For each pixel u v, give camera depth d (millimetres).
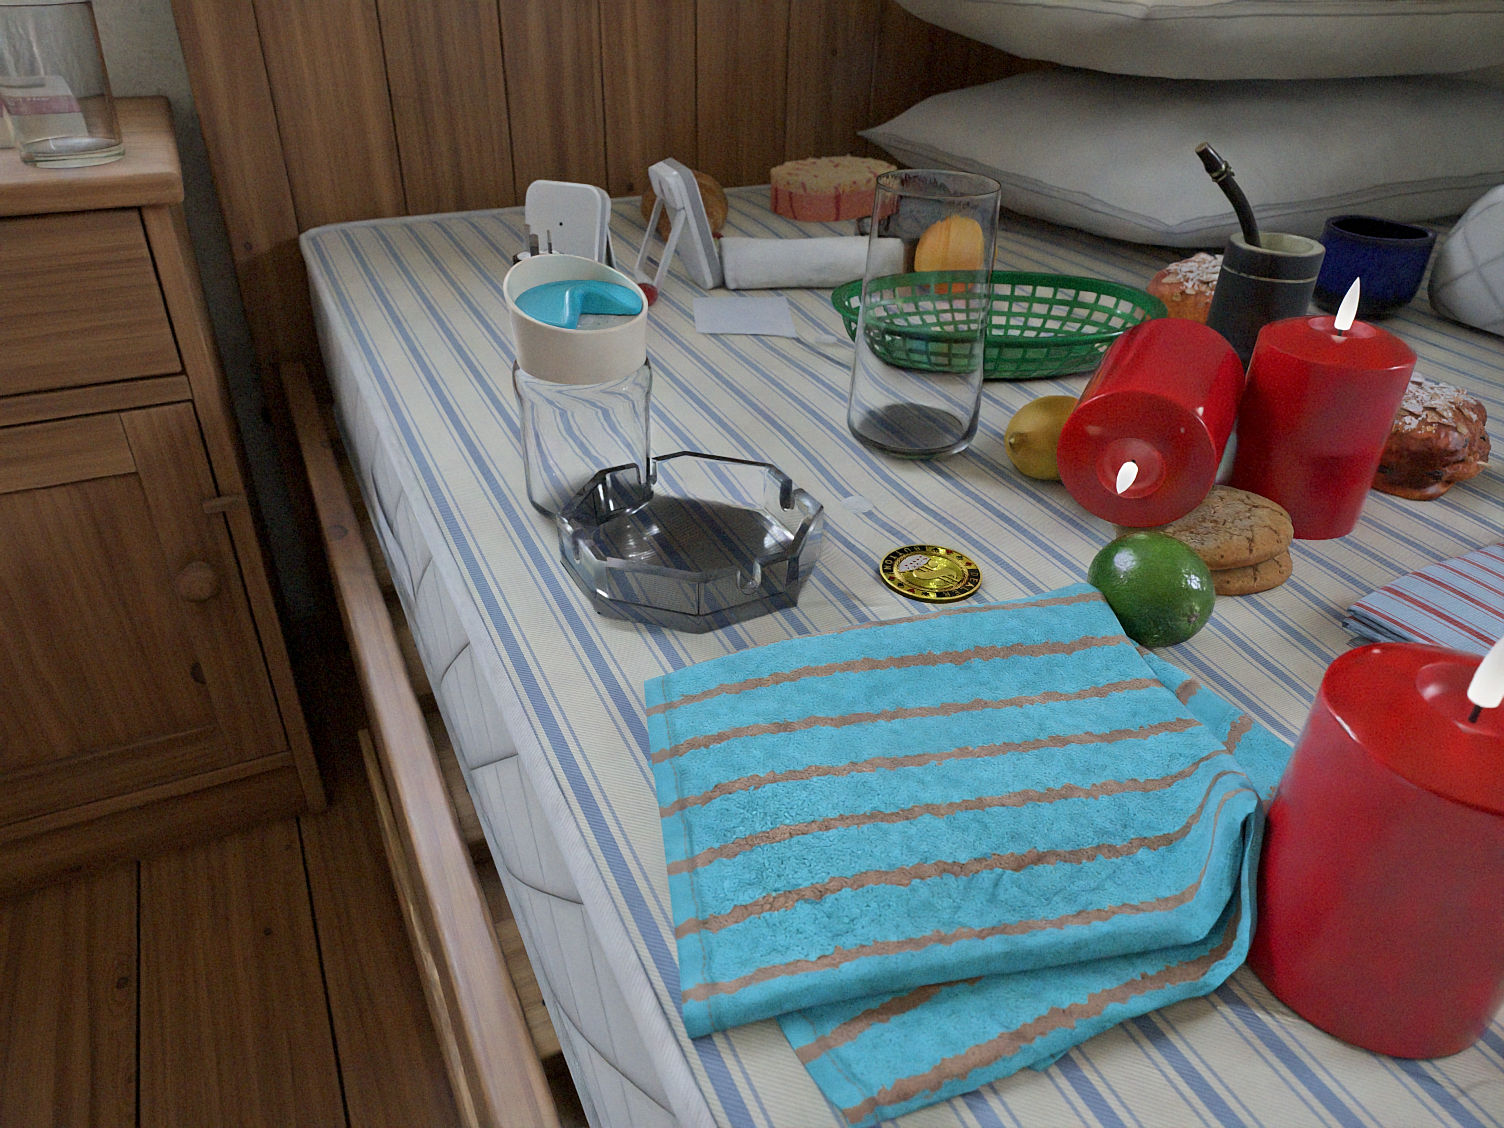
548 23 1074
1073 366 705
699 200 833
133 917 948
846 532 557
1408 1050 301
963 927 325
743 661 425
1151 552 446
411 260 949
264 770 1006
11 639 852
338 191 1065
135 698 923
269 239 1035
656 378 721
